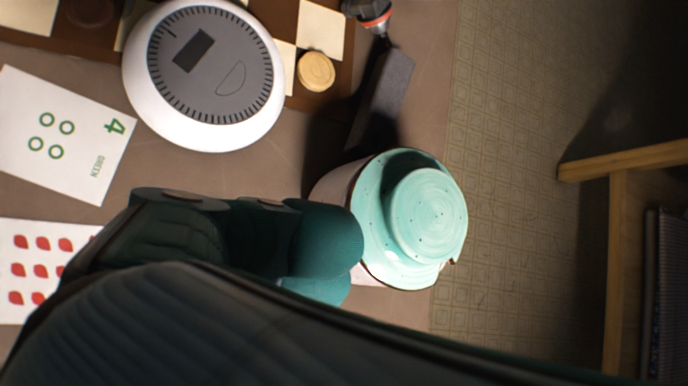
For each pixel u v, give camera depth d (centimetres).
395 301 37.5
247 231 6.8
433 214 27.8
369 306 36.2
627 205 137.3
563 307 157.6
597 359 165.1
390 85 36.2
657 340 129.7
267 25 34.1
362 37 38.7
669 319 130.4
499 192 147.5
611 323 133.5
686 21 245.4
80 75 27.5
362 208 27.6
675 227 137.2
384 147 35.3
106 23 27.8
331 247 8.3
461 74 144.5
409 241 26.8
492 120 149.5
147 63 26.6
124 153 28.4
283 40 34.6
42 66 26.3
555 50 171.4
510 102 154.9
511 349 142.6
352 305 35.4
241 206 7.1
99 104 27.9
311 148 35.1
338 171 32.0
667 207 151.4
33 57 26.1
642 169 137.7
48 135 26.2
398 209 26.7
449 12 44.3
